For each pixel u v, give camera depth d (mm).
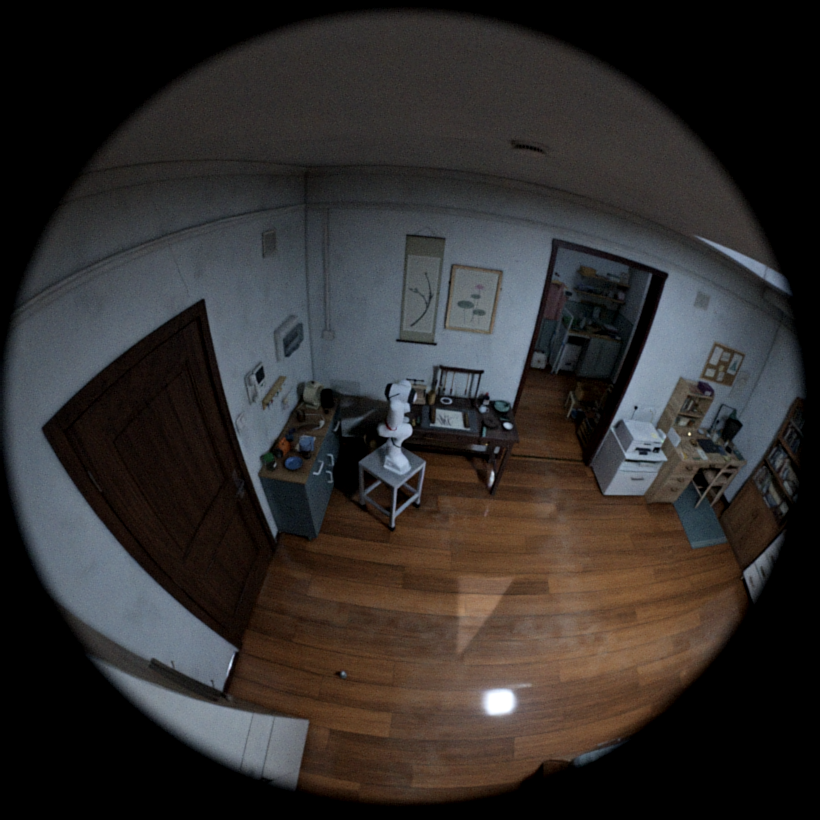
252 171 1440
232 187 1328
